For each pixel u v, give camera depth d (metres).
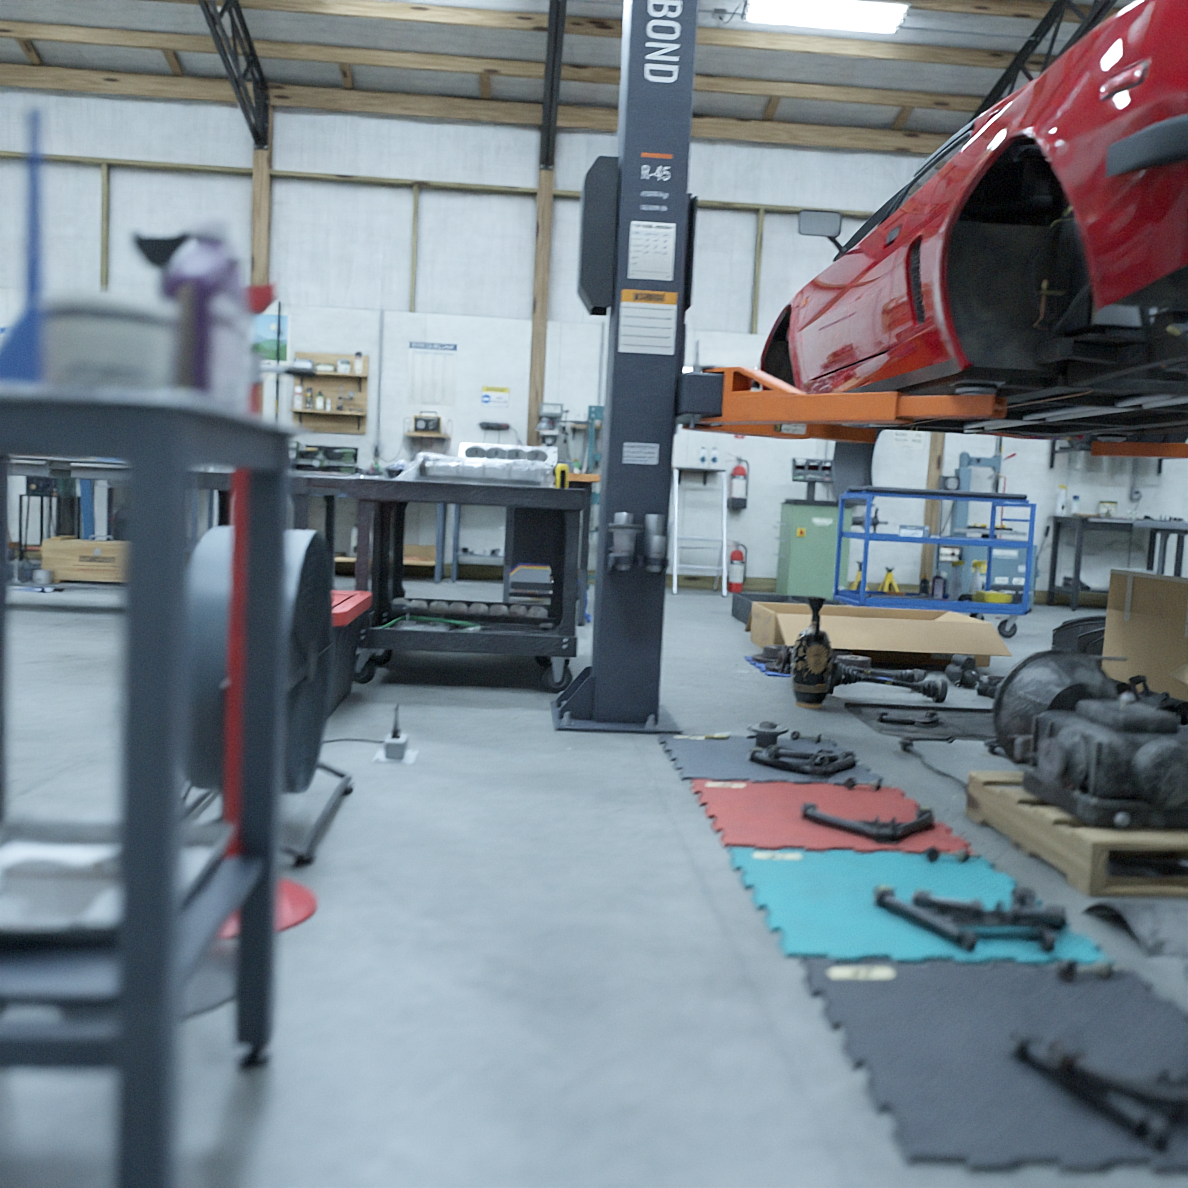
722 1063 1.631
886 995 1.865
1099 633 5.750
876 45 9.145
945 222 2.992
